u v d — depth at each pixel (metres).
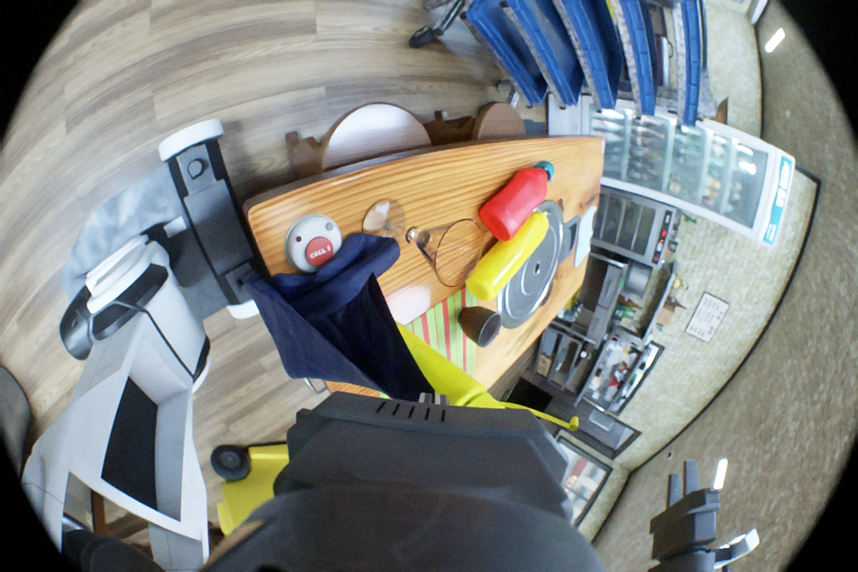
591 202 0.916
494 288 0.449
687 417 2.142
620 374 4.921
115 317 0.155
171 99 0.420
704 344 1.819
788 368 0.650
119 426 0.109
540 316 0.915
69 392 0.313
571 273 1.019
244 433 1.013
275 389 1.077
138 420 0.141
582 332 3.119
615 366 5.102
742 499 0.513
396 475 0.062
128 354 0.129
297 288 0.273
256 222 0.225
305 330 0.216
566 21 0.508
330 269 0.272
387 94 0.919
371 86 0.860
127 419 0.125
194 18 0.313
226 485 0.767
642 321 2.394
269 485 0.906
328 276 0.275
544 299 0.876
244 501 0.750
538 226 0.506
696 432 1.837
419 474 0.064
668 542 0.128
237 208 0.598
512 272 0.473
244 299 0.676
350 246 0.293
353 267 0.288
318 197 0.261
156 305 0.200
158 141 0.451
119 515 0.409
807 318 0.533
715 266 1.536
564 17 0.495
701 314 1.776
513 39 0.848
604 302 2.160
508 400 3.502
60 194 0.217
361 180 0.288
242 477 0.856
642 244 1.943
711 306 1.662
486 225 0.461
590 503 2.997
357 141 0.524
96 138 0.270
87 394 0.067
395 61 0.865
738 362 1.483
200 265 0.582
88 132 0.235
